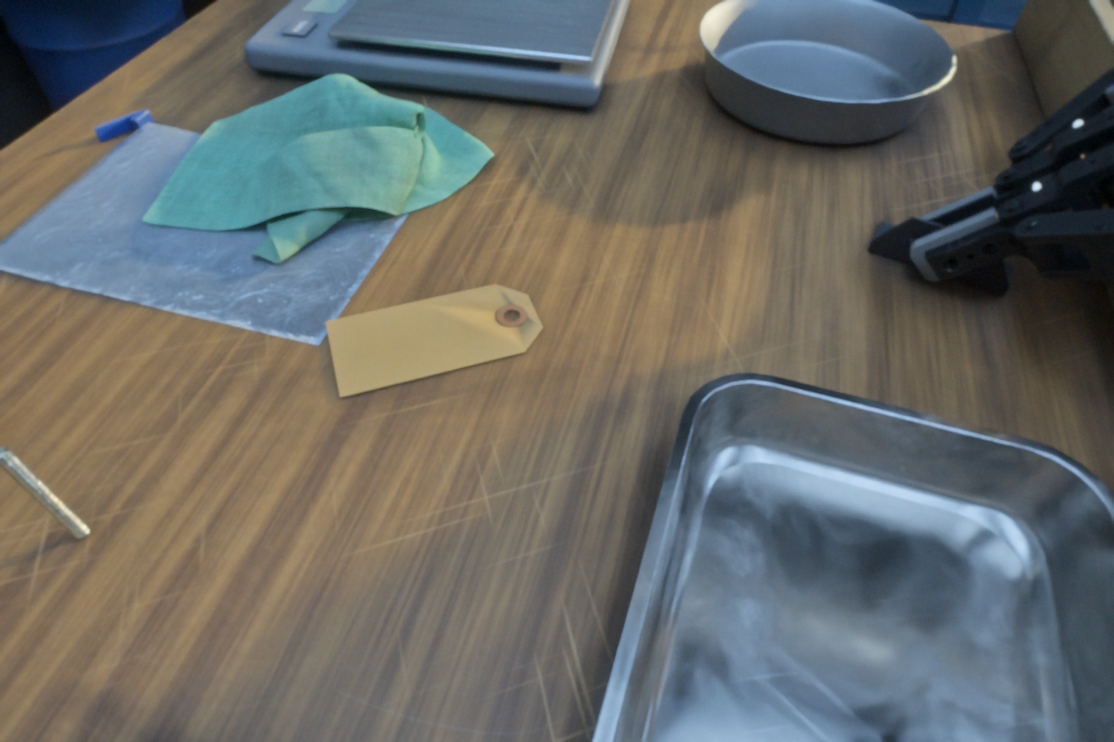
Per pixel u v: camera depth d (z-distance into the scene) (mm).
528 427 275
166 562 237
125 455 265
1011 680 212
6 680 211
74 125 418
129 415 277
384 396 285
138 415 277
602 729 175
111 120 422
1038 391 290
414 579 234
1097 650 204
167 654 217
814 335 310
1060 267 276
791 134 404
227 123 407
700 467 258
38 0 1490
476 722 205
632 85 455
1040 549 237
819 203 373
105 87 448
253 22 512
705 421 252
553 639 221
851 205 373
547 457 266
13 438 269
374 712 207
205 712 206
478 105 437
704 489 255
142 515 248
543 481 259
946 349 305
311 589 231
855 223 363
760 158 401
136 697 209
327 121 381
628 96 446
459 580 234
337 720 205
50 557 237
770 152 405
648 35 504
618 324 313
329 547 241
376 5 454
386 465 263
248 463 263
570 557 240
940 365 299
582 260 341
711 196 377
